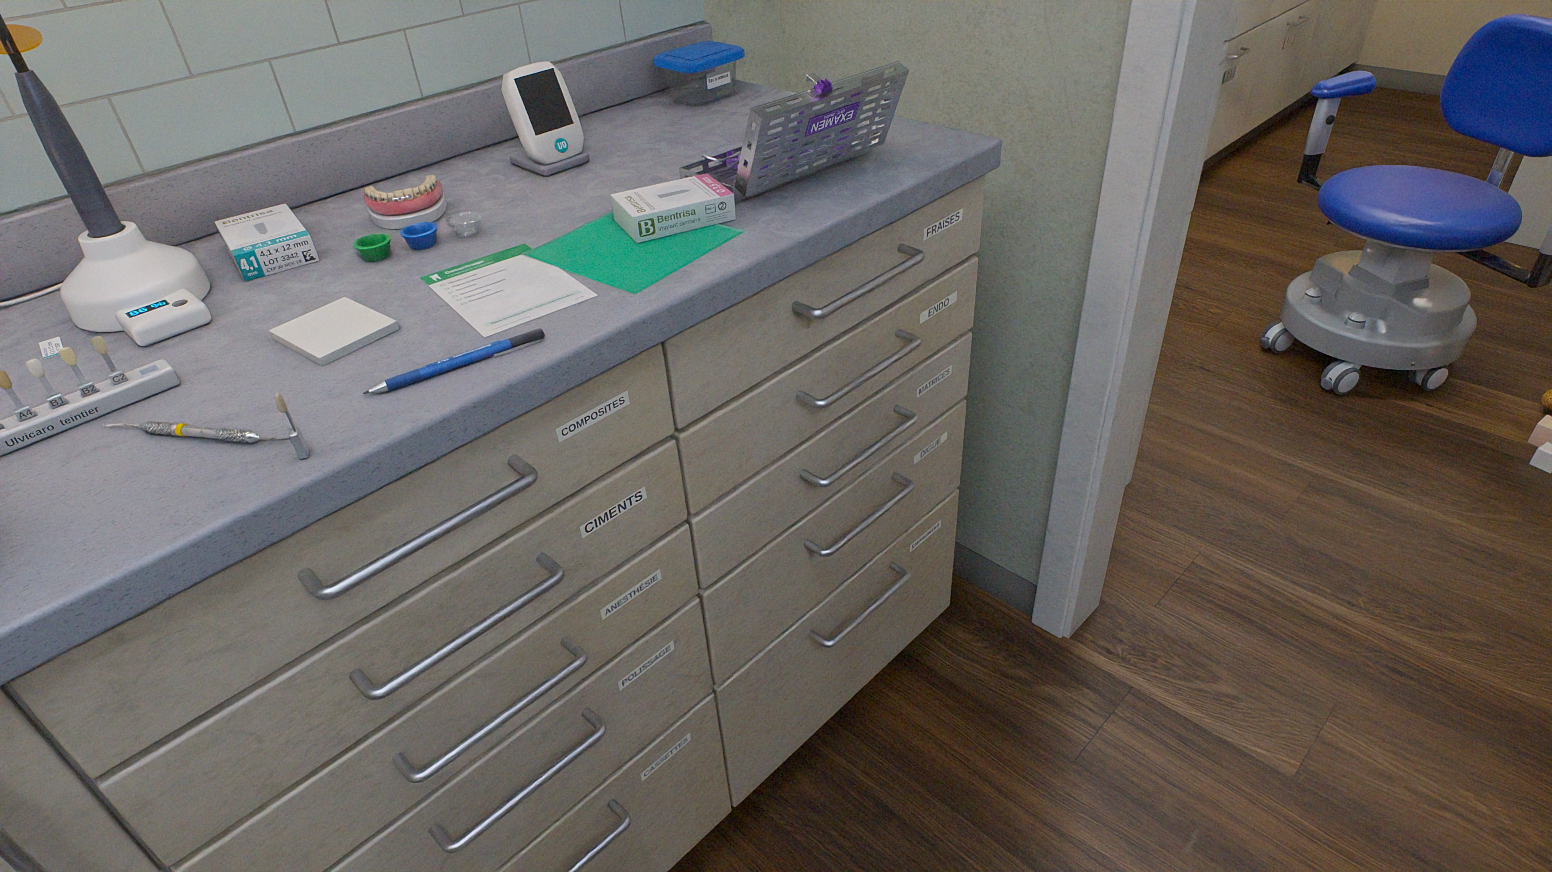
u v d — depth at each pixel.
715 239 0.875
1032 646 1.597
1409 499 1.847
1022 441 1.471
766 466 1.001
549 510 0.793
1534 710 1.442
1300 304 2.199
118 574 0.541
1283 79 3.356
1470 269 2.602
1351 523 1.801
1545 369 2.187
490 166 1.075
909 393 1.151
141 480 0.612
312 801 0.721
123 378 0.687
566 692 0.903
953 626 1.643
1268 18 3.021
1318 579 1.687
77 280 0.779
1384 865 1.259
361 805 0.760
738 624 1.071
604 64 1.204
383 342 0.747
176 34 0.875
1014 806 1.357
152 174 0.906
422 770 0.751
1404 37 3.809
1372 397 2.133
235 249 0.849
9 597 0.528
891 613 1.365
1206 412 2.120
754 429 0.949
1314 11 3.314
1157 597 1.672
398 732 0.758
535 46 1.142
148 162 0.898
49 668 0.543
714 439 0.908
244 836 0.688
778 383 0.948
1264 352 2.312
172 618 0.584
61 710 0.557
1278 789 1.357
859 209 0.919
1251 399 2.152
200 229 0.939
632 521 0.867
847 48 1.355
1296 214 2.958
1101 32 1.083
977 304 1.406
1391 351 2.052
